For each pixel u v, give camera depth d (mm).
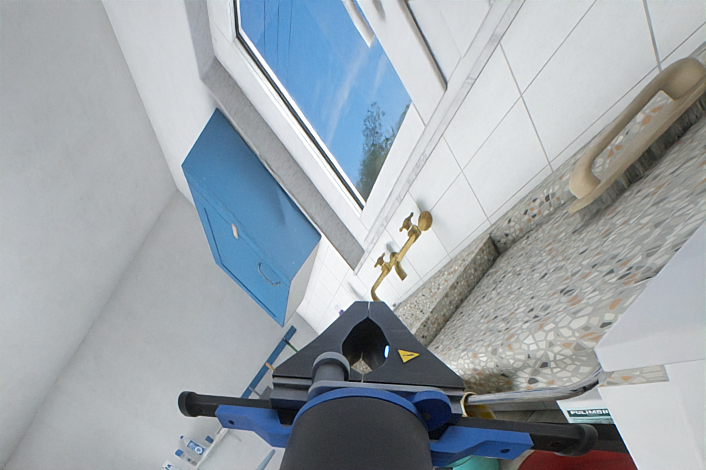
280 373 97
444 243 774
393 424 60
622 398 300
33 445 1800
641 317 154
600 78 401
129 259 1603
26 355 1424
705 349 133
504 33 419
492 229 621
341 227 1081
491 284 543
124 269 1618
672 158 291
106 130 1096
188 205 1609
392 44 567
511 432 82
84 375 1747
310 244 1087
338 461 53
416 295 909
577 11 371
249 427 102
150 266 1655
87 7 847
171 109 1065
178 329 1788
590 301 224
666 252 191
